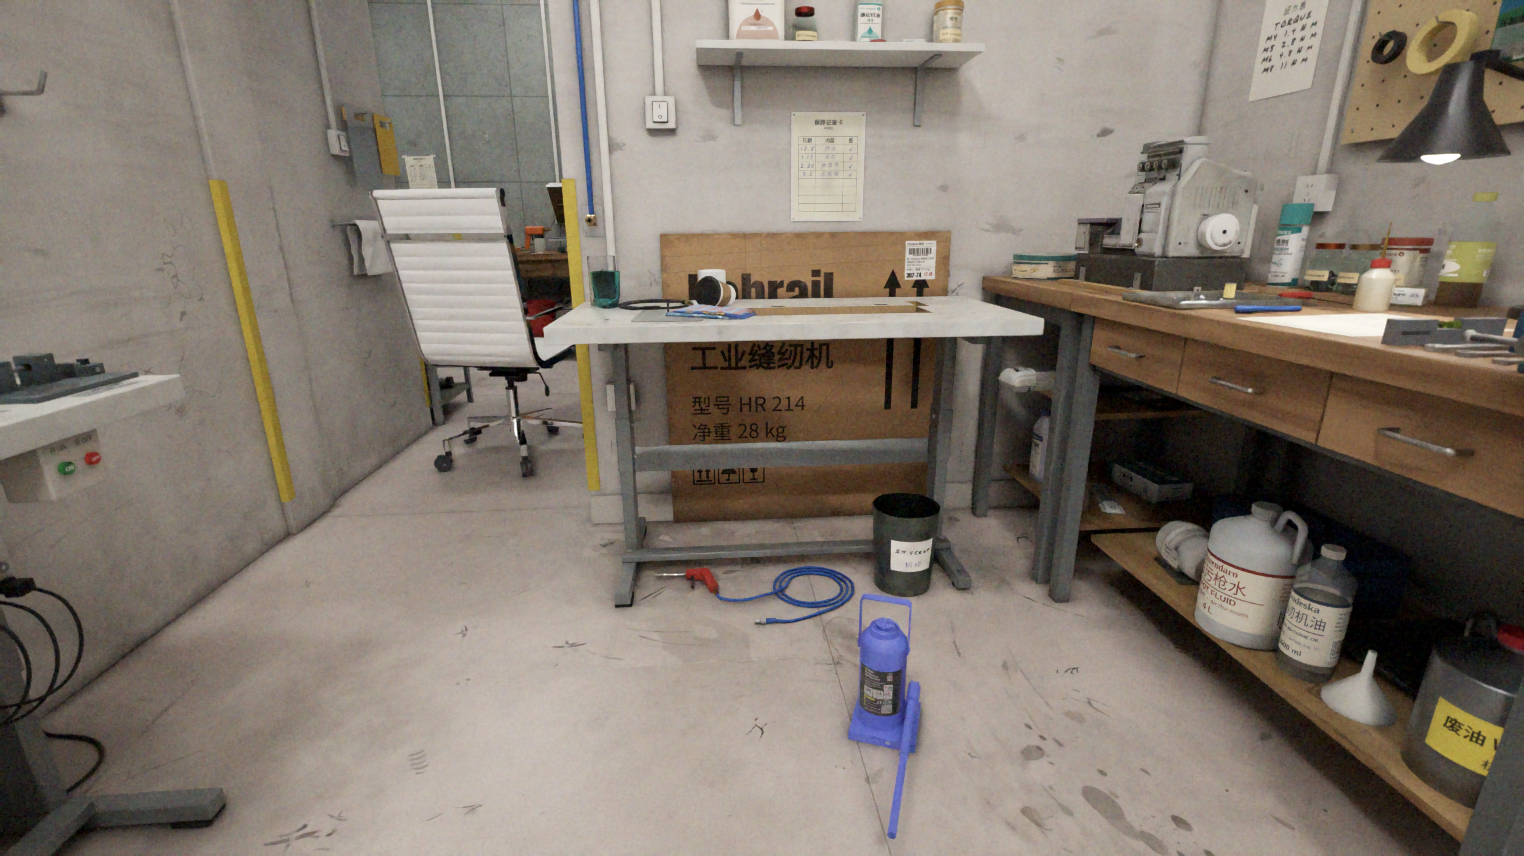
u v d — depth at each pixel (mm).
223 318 1988
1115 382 2067
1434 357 837
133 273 1680
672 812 1182
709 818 1170
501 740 1351
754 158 2050
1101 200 2171
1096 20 2018
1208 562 1368
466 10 4924
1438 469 851
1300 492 1801
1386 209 1551
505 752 1320
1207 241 1477
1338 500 1692
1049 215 2171
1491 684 925
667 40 1941
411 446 3174
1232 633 1330
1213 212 1495
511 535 2250
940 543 2033
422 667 1577
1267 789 1220
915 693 1328
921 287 2188
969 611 1788
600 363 2189
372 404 2849
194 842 1131
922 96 2039
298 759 1307
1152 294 1487
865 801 1202
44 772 1126
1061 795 1211
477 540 2216
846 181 2087
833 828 1149
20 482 879
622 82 1963
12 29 1401
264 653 1634
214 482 1932
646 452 2034
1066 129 2100
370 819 1173
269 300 2168
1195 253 1518
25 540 1396
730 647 1644
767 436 2279
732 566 2034
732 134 2026
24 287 1410
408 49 4965
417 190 2415
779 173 2068
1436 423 852
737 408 2245
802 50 1808
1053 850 1105
